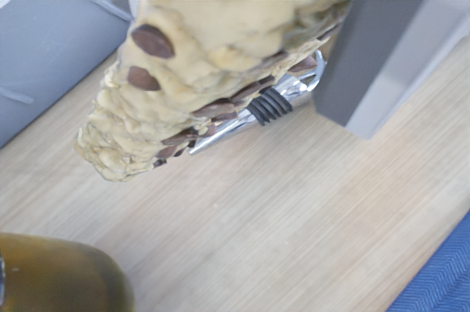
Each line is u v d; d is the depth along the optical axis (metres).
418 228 0.202
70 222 0.295
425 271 0.190
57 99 0.377
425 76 0.057
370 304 0.193
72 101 0.372
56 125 0.362
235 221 0.244
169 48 0.053
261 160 0.259
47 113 0.377
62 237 0.290
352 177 0.229
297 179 0.242
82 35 0.354
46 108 0.376
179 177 0.278
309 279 0.210
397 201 0.213
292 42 0.057
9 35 0.322
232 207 0.249
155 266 0.249
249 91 0.071
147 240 0.261
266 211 0.239
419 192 0.211
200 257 0.240
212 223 0.249
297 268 0.215
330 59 0.051
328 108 0.055
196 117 0.066
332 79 0.051
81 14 0.344
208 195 0.261
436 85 0.239
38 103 0.367
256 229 0.236
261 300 0.213
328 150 0.244
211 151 0.278
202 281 0.232
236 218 0.244
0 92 0.339
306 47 0.077
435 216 0.202
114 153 0.089
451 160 0.213
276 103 0.252
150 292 0.241
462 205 0.200
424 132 0.227
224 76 0.058
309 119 0.261
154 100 0.065
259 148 0.264
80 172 0.318
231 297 0.221
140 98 0.067
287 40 0.056
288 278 0.214
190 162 0.281
